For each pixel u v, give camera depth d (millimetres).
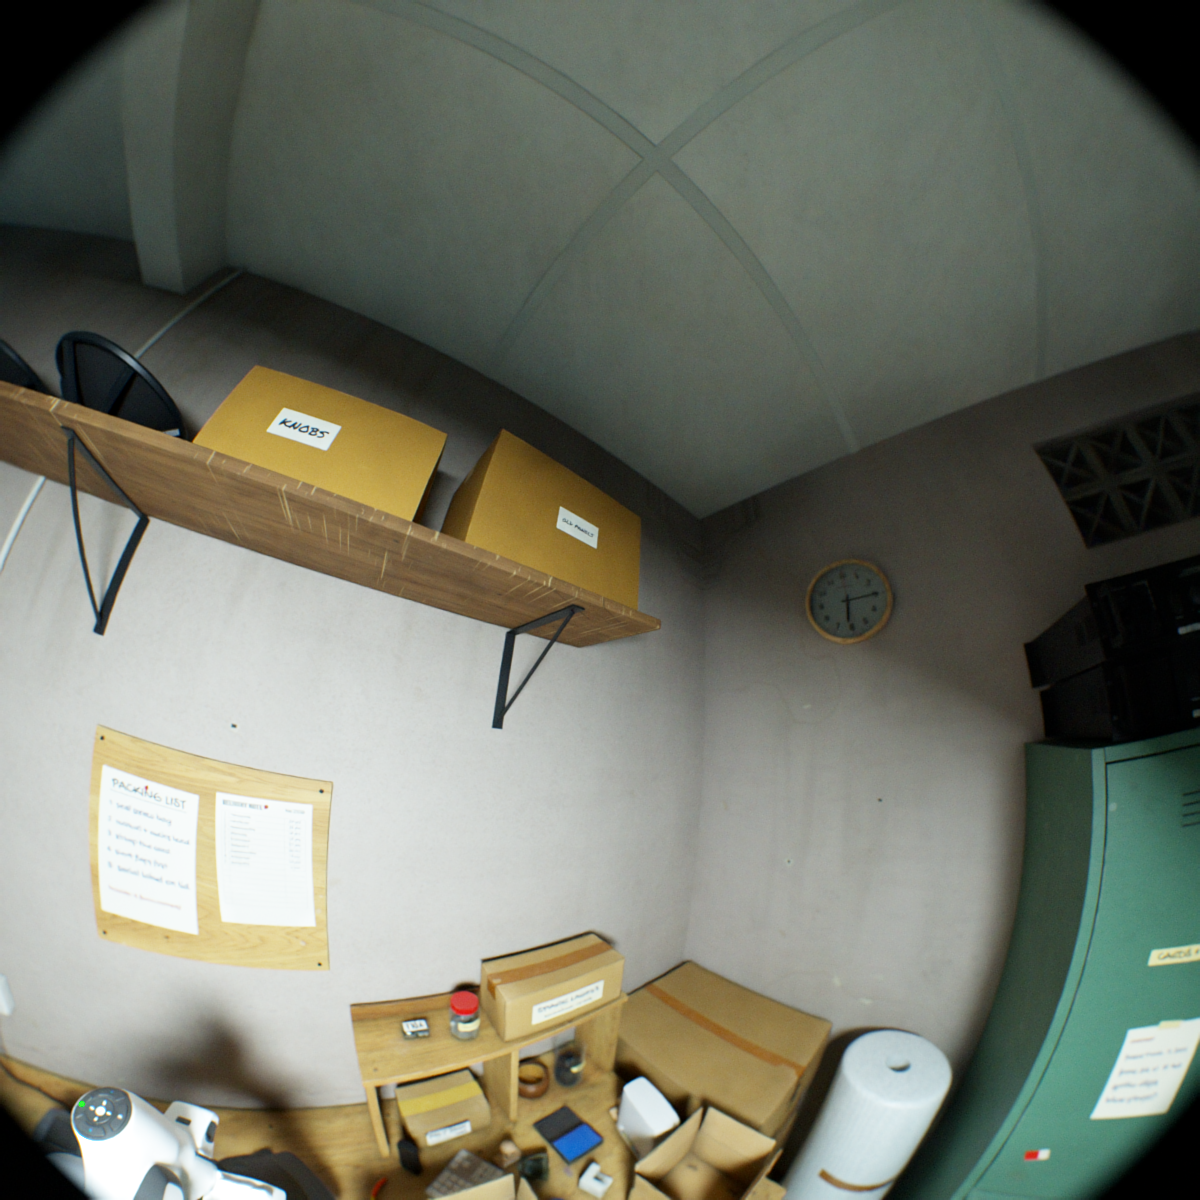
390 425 435
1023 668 514
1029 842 344
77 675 200
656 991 793
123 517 290
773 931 822
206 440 257
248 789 405
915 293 458
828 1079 381
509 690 838
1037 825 325
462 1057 335
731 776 1189
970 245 257
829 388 849
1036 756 383
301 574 562
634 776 1050
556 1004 499
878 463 988
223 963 236
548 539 599
